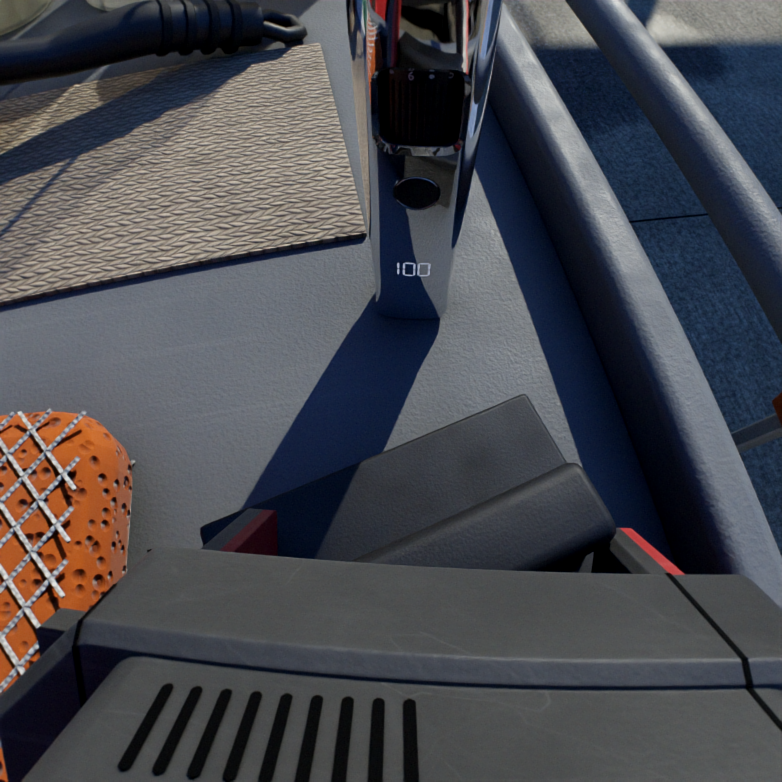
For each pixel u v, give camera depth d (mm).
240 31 303
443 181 166
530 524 131
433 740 54
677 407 187
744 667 61
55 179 273
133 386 222
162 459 208
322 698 59
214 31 296
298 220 258
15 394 220
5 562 150
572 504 133
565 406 219
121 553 174
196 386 222
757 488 1046
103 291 244
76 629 65
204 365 227
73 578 152
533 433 174
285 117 292
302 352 229
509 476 168
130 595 72
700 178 259
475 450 172
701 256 1309
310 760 50
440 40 127
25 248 252
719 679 61
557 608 74
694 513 177
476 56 132
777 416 650
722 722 55
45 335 233
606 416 217
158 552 85
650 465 202
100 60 280
